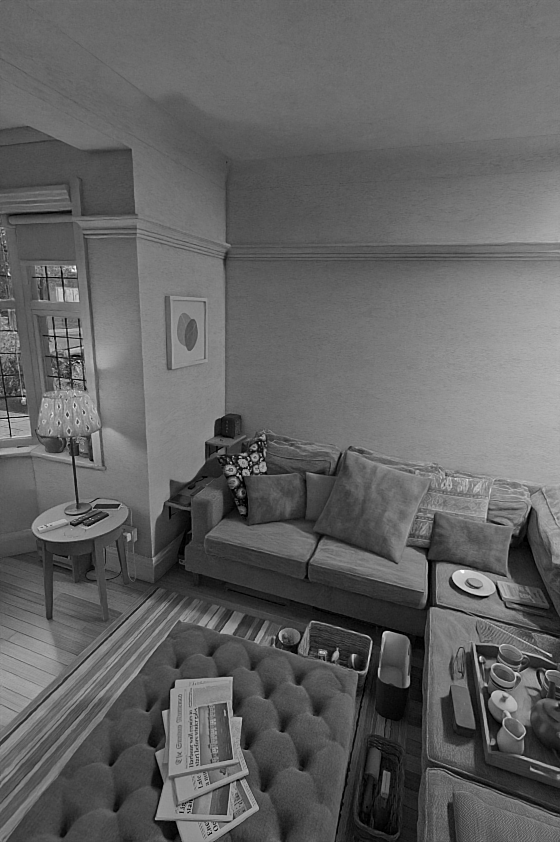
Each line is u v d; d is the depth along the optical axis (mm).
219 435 3245
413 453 2892
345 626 2370
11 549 2882
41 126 1806
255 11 1324
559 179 2261
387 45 1466
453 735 1355
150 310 2311
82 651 2124
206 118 2099
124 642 2191
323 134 2233
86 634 2239
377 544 2303
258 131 2229
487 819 1102
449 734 1357
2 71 1421
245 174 2809
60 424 2152
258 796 1165
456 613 1906
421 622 2115
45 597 2309
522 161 2290
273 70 1649
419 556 2320
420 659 2166
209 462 3201
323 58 1557
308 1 1272
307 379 3032
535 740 1331
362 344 2835
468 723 1345
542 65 1547
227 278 3061
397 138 2246
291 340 3004
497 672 1507
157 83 1784
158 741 1337
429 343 2686
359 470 2480
